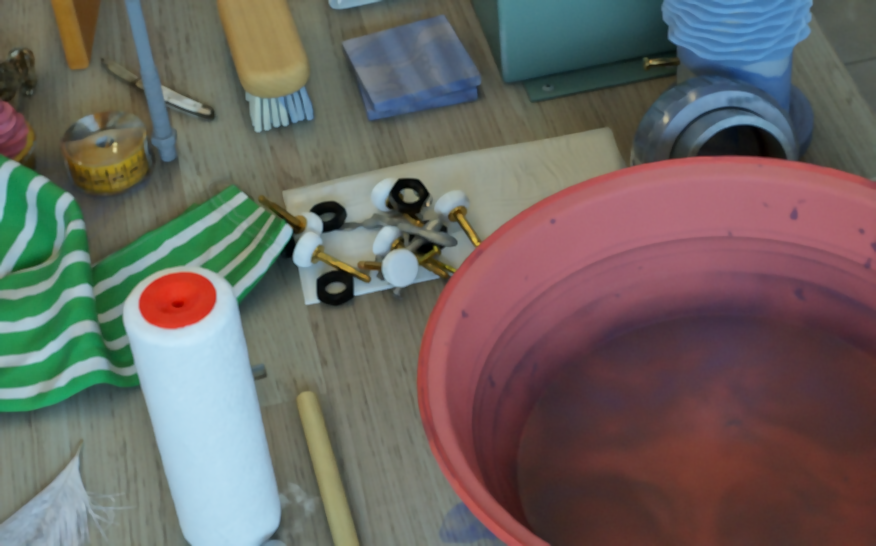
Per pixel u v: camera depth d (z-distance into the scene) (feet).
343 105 4.528
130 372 3.920
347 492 3.676
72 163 4.324
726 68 4.087
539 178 4.279
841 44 8.775
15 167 4.143
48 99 4.630
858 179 3.649
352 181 4.318
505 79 4.507
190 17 4.829
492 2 4.421
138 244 4.200
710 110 3.942
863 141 4.296
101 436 3.828
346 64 4.641
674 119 3.919
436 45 4.572
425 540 3.579
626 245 3.748
